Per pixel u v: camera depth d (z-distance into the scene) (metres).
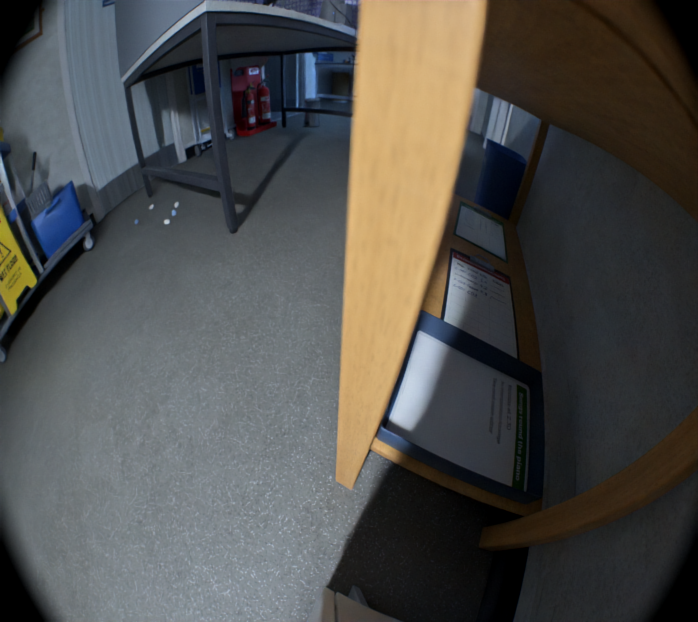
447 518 0.414
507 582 0.273
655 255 0.155
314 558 0.361
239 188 1.334
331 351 0.674
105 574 0.181
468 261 0.675
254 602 0.283
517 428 0.360
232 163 1.666
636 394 0.166
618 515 0.100
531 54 0.112
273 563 0.343
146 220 1.123
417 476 0.478
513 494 0.271
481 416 0.379
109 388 0.487
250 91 2.240
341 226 1.082
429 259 0.095
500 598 0.260
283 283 0.828
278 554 0.357
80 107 0.653
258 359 0.637
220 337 0.668
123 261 0.871
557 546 0.211
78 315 0.626
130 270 0.830
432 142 0.069
